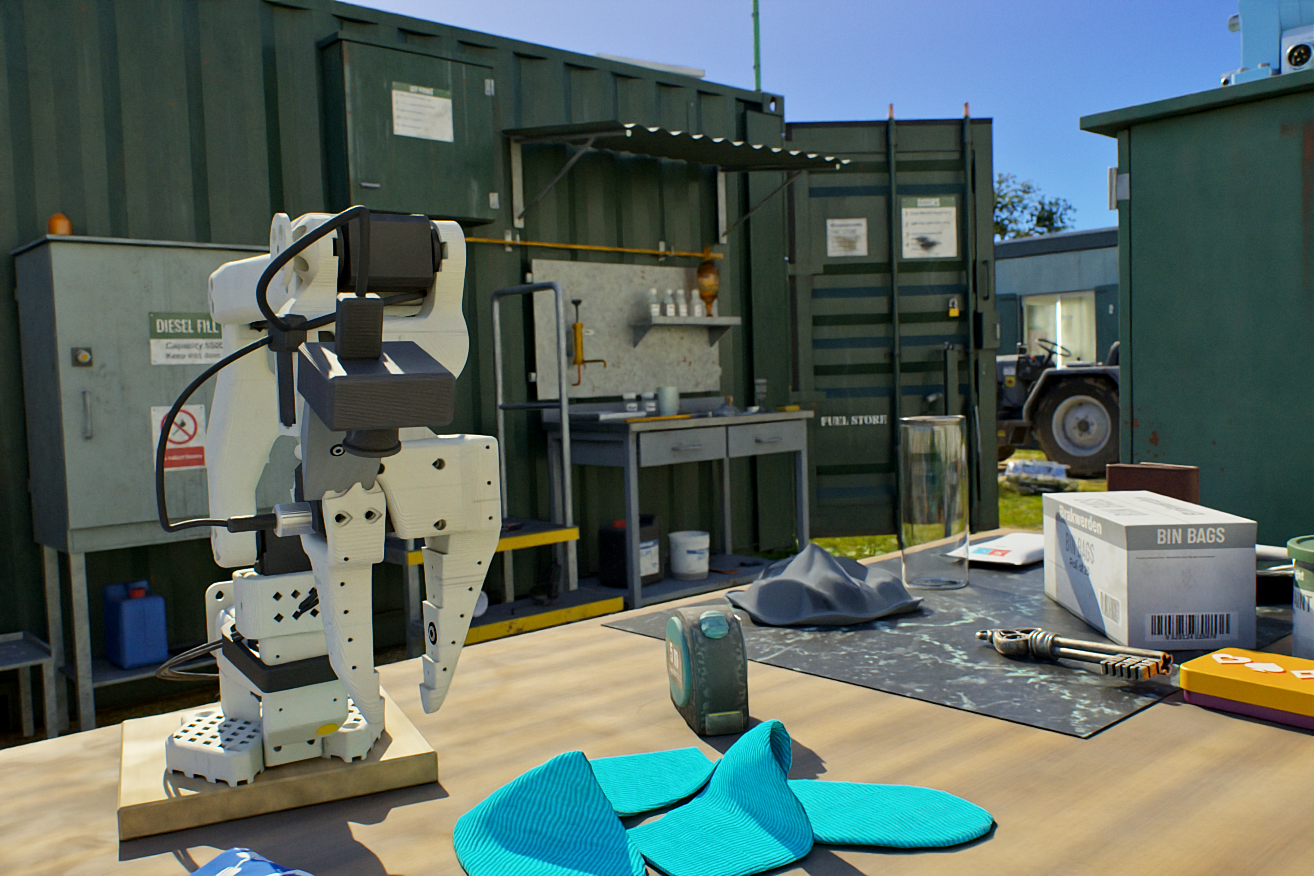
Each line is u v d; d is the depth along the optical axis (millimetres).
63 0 3604
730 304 5715
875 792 524
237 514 505
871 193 6072
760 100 5830
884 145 6028
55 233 3454
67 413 3195
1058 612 897
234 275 442
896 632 848
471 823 489
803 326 6072
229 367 506
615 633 882
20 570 3544
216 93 3964
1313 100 1375
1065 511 897
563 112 4963
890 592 919
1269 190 1419
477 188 4473
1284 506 1430
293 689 516
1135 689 681
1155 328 1539
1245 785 526
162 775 543
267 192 4060
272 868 418
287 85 4140
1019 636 771
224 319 466
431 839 496
